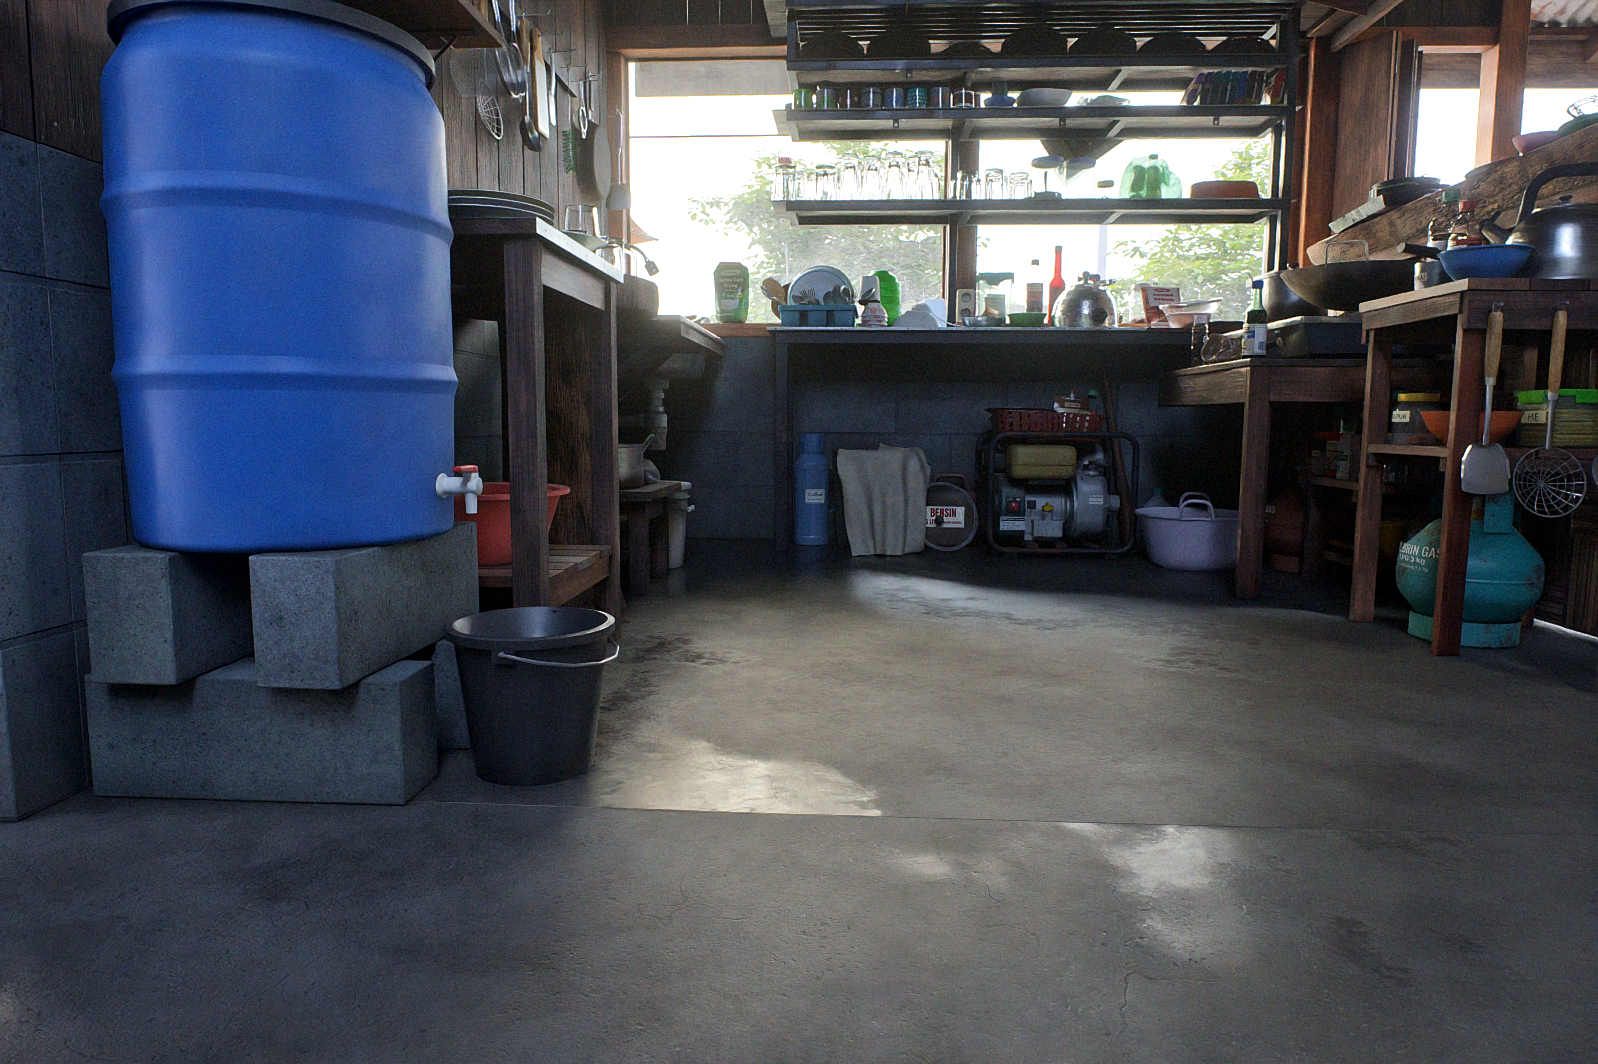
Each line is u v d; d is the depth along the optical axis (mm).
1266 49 3117
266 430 1042
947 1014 728
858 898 905
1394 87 3191
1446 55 4178
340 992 749
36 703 1078
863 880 941
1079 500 3229
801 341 3229
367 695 1098
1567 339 2043
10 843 1002
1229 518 2844
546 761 1176
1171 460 3510
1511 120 3308
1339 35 3252
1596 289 1748
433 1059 671
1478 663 1807
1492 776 1224
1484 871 962
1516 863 979
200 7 1005
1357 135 3274
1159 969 788
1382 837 1042
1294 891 921
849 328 3200
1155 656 1852
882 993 754
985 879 944
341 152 1051
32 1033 692
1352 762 1274
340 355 1068
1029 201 3181
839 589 2570
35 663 1076
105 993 742
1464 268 1808
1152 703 1541
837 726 1417
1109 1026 713
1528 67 4163
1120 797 1153
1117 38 3124
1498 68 3293
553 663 1135
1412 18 3328
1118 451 3460
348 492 1091
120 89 1015
